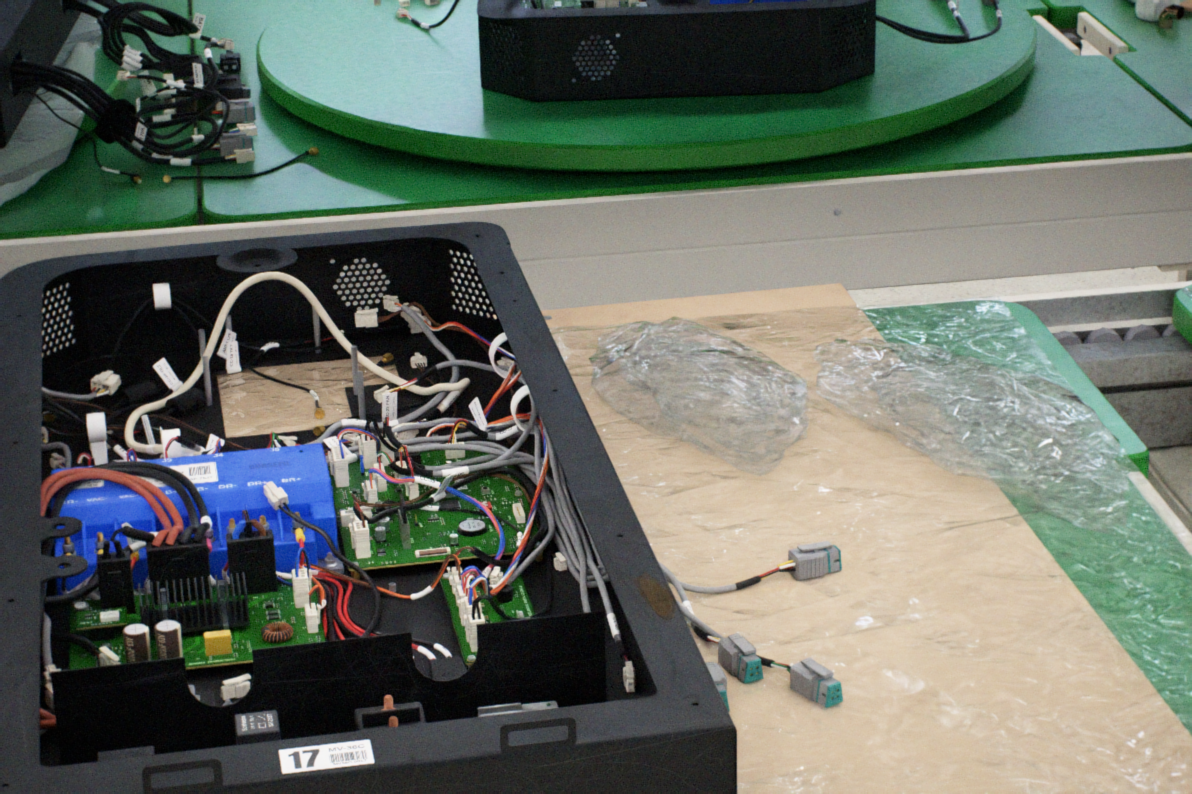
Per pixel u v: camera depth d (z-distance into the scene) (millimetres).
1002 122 3046
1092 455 2213
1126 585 2000
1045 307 2562
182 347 2463
